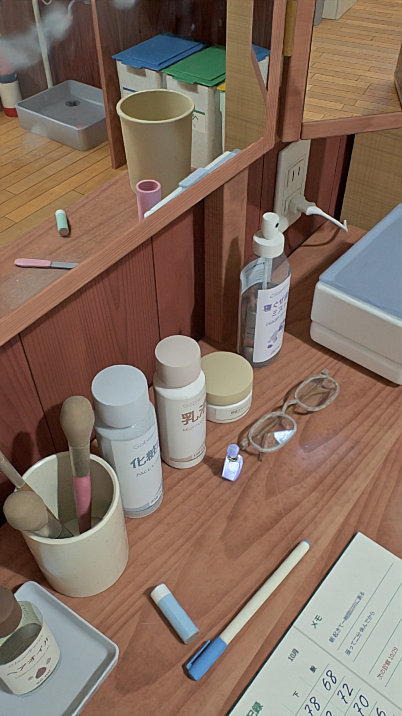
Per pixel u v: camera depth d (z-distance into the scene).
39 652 0.413
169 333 0.671
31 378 0.509
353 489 0.567
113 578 0.498
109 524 0.443
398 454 0.594
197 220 0.615
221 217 0.579
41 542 0.425
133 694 0.448
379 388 0.654
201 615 0.488
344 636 0.471
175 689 0.450
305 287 0.773
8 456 0.530
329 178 0.854
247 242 0.730
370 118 0.554
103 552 0.458
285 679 0.450
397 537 0.534
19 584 0.507
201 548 0.528
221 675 0.457
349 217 0.911
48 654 0.428
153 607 0.493
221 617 0.487
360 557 0.515
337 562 0.512
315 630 0.474
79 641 0.473
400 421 0.623
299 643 0.467
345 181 0.911
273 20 0.461
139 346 0.631
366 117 0.553
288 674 0.452
